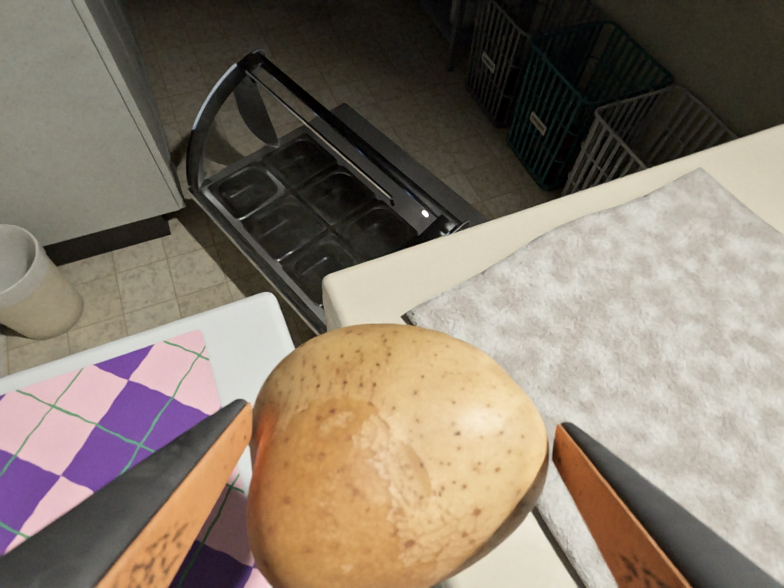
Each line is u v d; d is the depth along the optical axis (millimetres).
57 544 69
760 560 270
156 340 316
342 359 124
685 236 382
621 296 352
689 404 313
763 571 74
